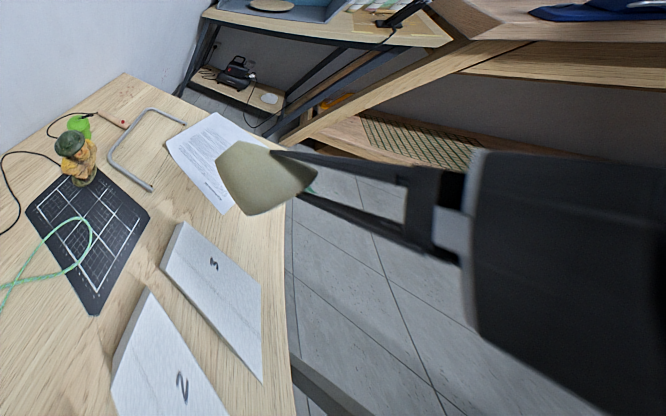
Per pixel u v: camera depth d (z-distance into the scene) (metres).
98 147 0.468
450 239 0.118
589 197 0.099
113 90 0.646
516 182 0.107
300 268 0.910
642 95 1.069
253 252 0.326
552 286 0.102
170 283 0.293
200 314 0.275
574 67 0.771
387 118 1.315
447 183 0.121
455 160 1.108
